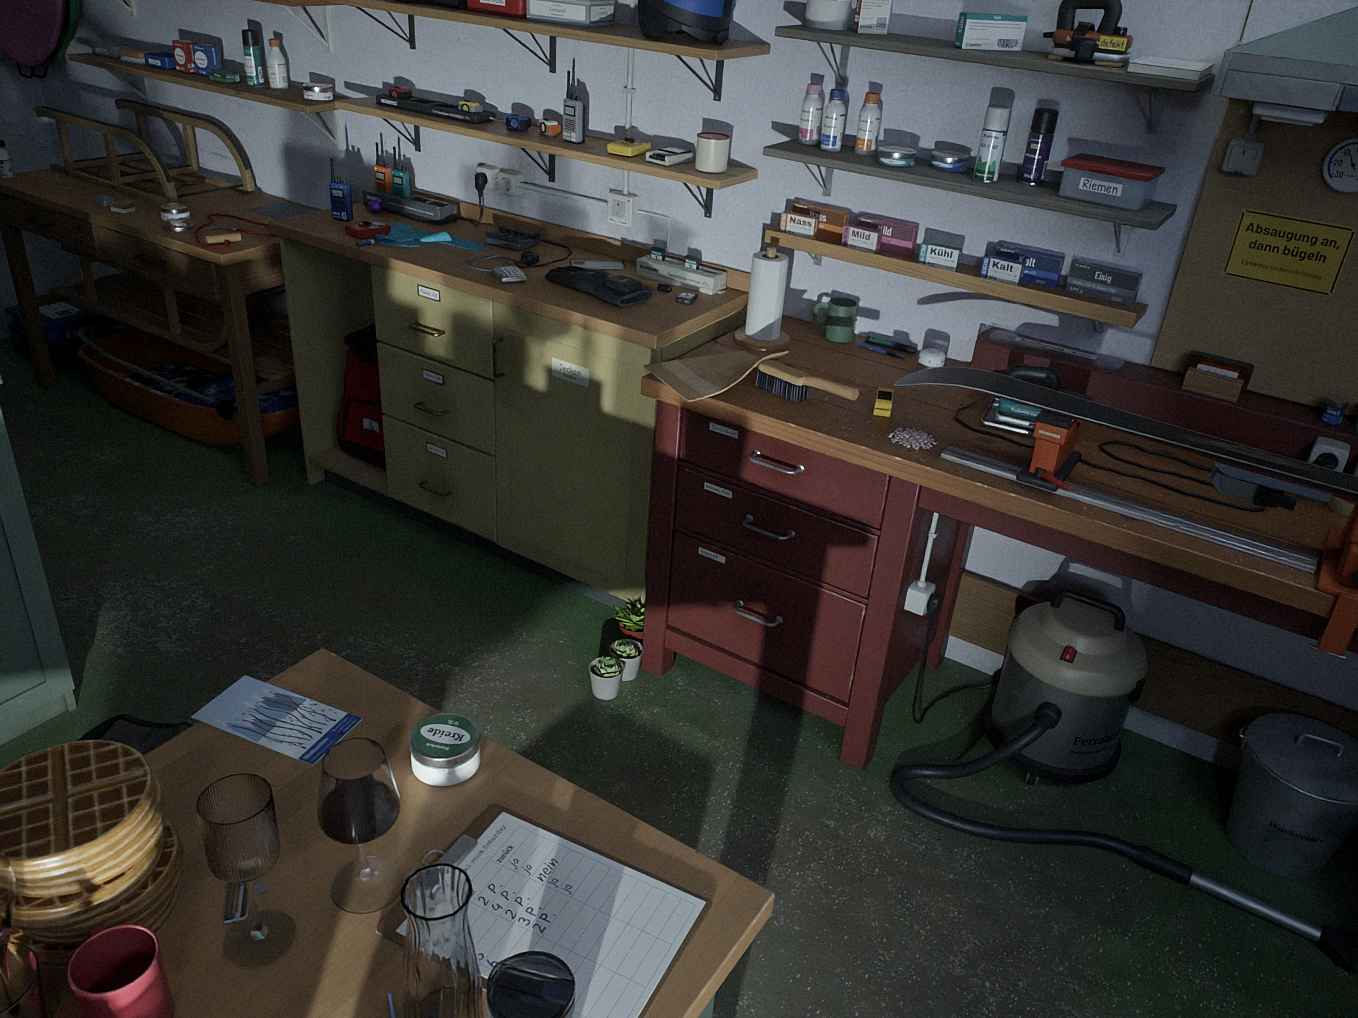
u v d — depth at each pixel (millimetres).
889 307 2706
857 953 2125
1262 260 2195
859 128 2474
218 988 1130
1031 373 2274
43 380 4117
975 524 2174
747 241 2856
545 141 2889
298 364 3413
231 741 1454
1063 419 1993
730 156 2788
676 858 1328
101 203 3550
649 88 2842
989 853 2381
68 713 2570
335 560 3230
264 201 3740
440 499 3243
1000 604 2811
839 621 2450
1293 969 2164
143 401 3859
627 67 2831
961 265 2537
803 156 2464
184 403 3710
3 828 1066
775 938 2143
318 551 3267
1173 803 2561
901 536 2269
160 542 3250
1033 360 2429
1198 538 1938
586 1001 1142
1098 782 2607
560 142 2891
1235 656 2563
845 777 2561
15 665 2403
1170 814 2527
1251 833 2379
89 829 1070
